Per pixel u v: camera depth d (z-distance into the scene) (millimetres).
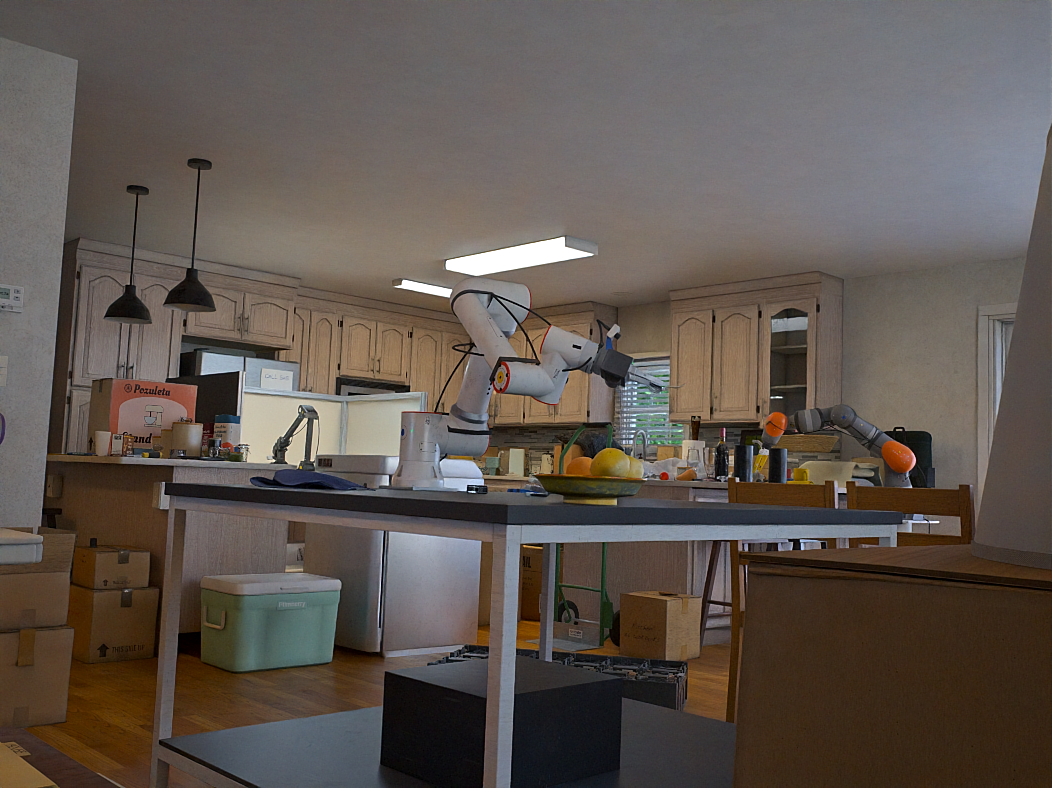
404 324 9481
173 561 2491
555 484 1922
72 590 4681
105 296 7281
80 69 4111
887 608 456
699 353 7994
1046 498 487
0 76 3820
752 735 501
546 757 2190
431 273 7946
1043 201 559
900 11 3336
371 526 1914
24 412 3838
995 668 420
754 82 3966
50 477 5748
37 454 3864
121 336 7349
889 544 2550
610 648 5513
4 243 3810
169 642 2477
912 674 445
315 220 6421
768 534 2173
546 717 2194
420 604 5061
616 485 1899
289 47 3815
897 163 4863
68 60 3993
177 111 4551
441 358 9749
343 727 2638
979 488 6668
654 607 5168
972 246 6404
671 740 2641
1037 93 3961
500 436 10065
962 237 6193
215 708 3769
